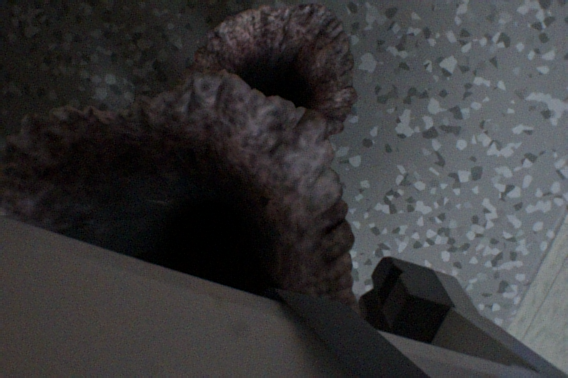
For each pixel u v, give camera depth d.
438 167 0.188
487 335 0.122
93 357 0.063
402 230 0.197
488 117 0.180
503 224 0.191
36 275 0.071
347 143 0.189
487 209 0.190
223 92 0.110
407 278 0.133
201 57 0.138
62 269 0.074
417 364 0.085
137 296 0.075
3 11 0.188
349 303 0.110
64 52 0.190
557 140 0.180
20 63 0.193
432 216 0.194
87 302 0.070
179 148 0.123
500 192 0.188
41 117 0.110
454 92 0.179
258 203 0.125
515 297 0.200
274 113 0.111
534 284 1.209
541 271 1.197
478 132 0.182
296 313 0.086
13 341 0.061
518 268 0.196
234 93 0.110
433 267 0.200
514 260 0.195
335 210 0.117
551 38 0.170
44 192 0.120
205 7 0.180
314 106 0.149
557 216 0.188
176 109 0.111
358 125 0.186
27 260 0.072
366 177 0.192
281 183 0.117
